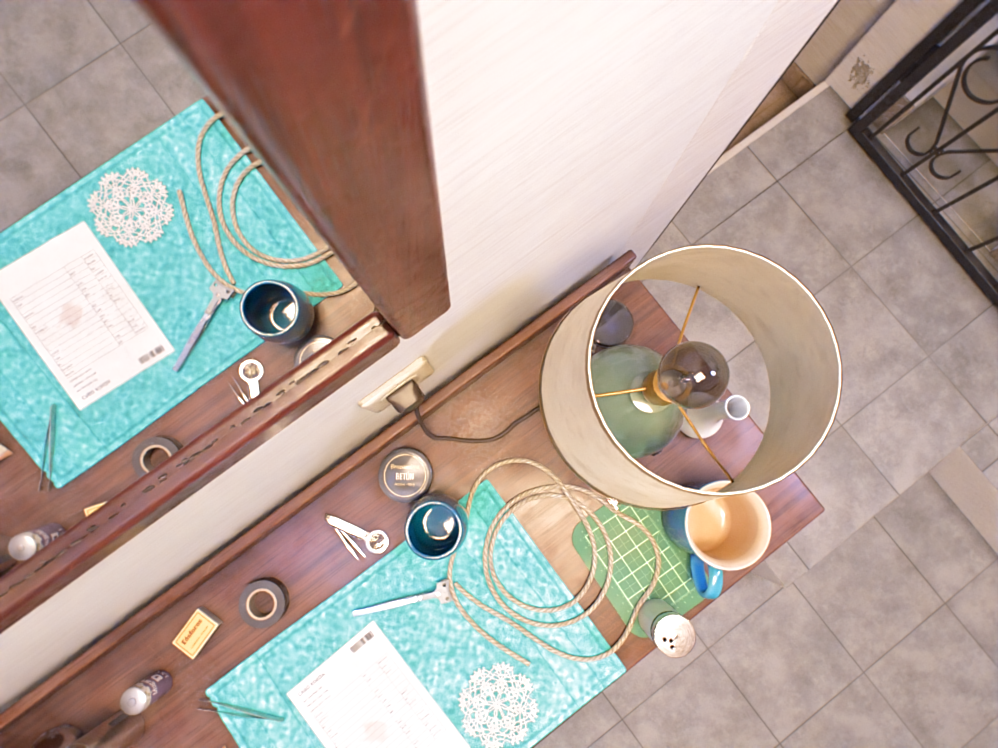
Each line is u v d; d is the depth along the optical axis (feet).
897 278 4.804
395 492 2.501
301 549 2.543
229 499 1.892
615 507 2.530
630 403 2.043
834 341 1.448
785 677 4.944
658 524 2.547
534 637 2.459
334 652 2.470
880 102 4.521
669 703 4.916
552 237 1.697
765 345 1.913
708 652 4.972
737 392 4.676
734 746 4.870
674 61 1.143
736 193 4.906
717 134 1.941
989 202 4.894
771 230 4.861
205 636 2.447
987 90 4.639
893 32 4.317
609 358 2.220
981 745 4.870
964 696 4.923
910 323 4.752
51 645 2.042
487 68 0.750
